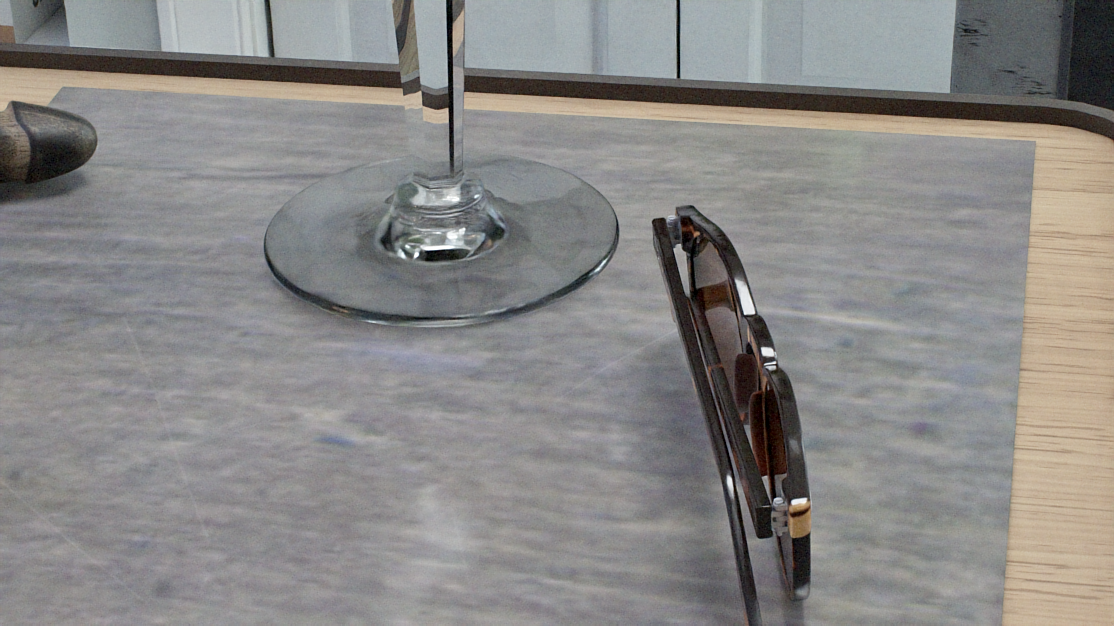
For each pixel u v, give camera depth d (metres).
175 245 0.779
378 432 0.687
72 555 0.643
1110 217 0.779
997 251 0.761
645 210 0.789
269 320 0.739
